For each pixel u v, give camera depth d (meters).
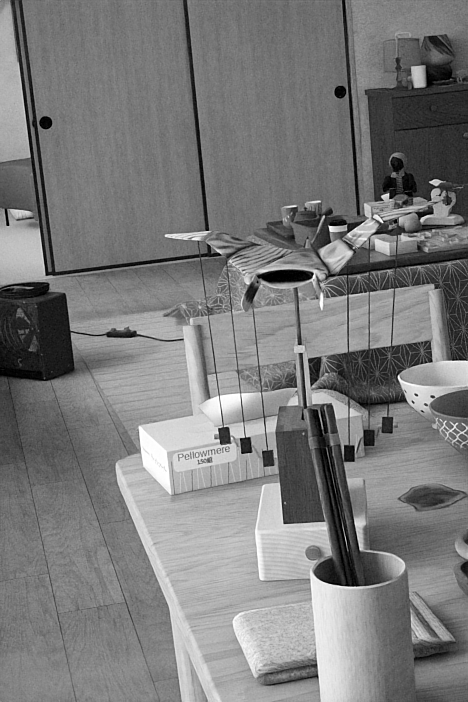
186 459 1.472
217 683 1.042
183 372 4.919
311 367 4.357
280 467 1.211
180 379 4.824
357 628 0.927
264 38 7.138
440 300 2.061
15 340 5.173
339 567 0.969
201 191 7.271
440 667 1.034
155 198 7.228
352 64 7.241
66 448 4.148
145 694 2.559
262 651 1.044
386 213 1.245
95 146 7.107
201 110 7.148
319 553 1.210
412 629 1.059
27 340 5.183
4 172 9.011
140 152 7.161
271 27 7.133
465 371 1.662
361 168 7.370
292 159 7.303
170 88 7.124
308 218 5.144
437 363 1.671
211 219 7.280
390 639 0.933
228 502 1.435
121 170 7.160
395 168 5.157
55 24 6.937
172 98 7.137
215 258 7.290
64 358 5.067
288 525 1.220
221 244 1.268
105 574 3.148
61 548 3.335
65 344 5.066
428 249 4.535
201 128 7.168
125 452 4.053
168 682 2.598
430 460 1.508
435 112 6.928
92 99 7.053
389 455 1.538
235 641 1.111
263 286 4.999
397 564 0.965
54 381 4.980
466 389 1.541
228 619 1.153
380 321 2.054
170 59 7.093
